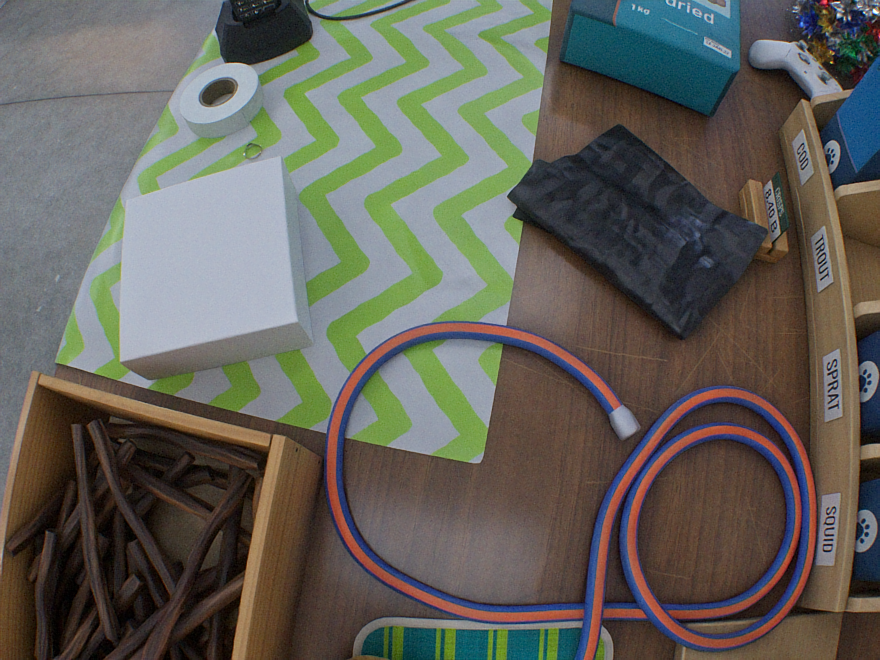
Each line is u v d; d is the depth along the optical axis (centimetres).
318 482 40.1
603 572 36.9
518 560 39.5
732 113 53.1
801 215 47.4
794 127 48.4
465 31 56.0
